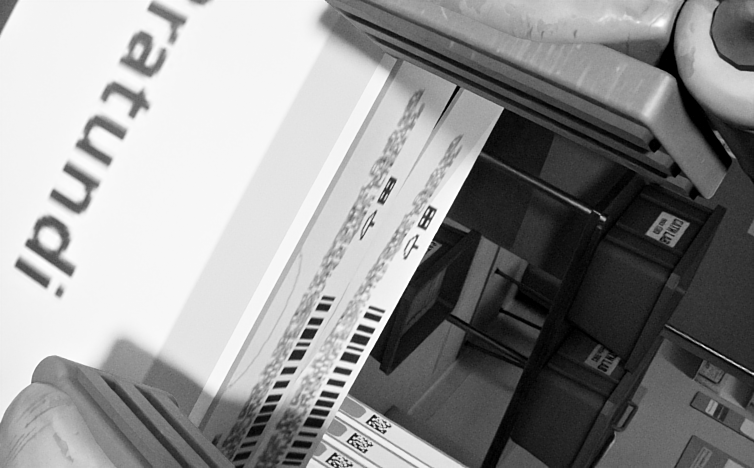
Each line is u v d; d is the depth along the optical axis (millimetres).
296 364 136
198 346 118
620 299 2466
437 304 3217
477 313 5722
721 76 66
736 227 3606
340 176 119
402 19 85
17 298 126
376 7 87
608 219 2424
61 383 90
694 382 6165
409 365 5017
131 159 123
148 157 123
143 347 120
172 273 120
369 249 145
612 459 5528
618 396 2589
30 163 127
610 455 5548
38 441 87
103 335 122
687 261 2408
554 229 3988
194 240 120
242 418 129
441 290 3215
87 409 87
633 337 2485
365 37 116
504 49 77
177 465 85
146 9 125
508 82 80
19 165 128
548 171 3903
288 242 117
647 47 72
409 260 158
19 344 125
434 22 81
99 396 89
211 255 119
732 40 66
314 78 118
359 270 146
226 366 118
